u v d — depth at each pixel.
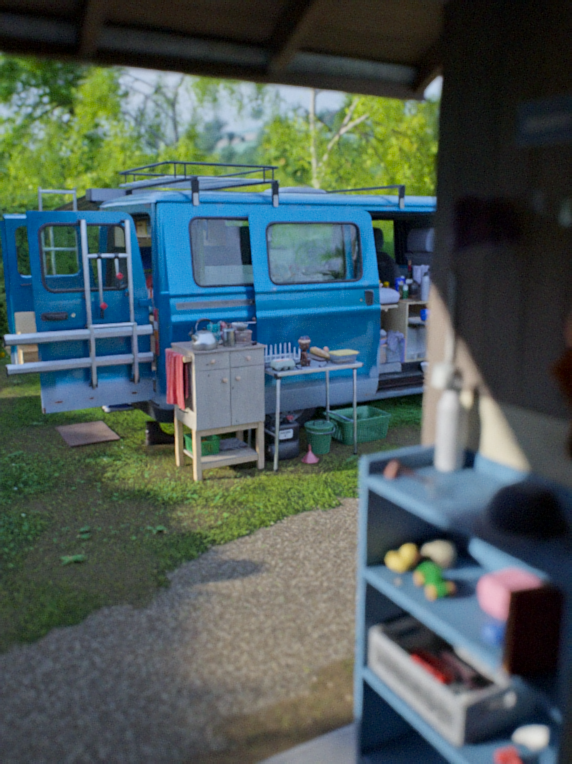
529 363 1.785
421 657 2.017
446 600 1.818
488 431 1.940
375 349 5.819
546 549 1.492
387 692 1.947
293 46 2.146
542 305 1.729
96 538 3.844
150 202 4.970
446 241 1.825
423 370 6.361
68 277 6.152
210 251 6.910
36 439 5.637
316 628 2.980
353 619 3.048
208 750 2.286
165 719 2.430
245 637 2.915
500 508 1.572
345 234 5.664
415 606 1.791
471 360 1.967
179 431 4.950
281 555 3.639
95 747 2.299
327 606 3.153
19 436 5.719
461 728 1.717
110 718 2.435
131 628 2.981
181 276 4.987
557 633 1.511
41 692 2.571
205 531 3.863
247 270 5.571
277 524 4.024
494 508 1.587
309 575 3.434
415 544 2.068
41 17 1.914
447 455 1.958
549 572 1.392
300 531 3.924
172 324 4.974
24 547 3.736
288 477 4.780
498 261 1.840
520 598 1.456
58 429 5.853
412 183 15.433
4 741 2.326
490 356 1.902
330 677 2.656
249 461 5.099
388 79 2.487
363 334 5.734
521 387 1.817
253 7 2.066
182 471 4.898
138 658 2.774
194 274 5.029
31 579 3.397
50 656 2.787
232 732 2.367
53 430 5.890
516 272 1.790
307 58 2.295
